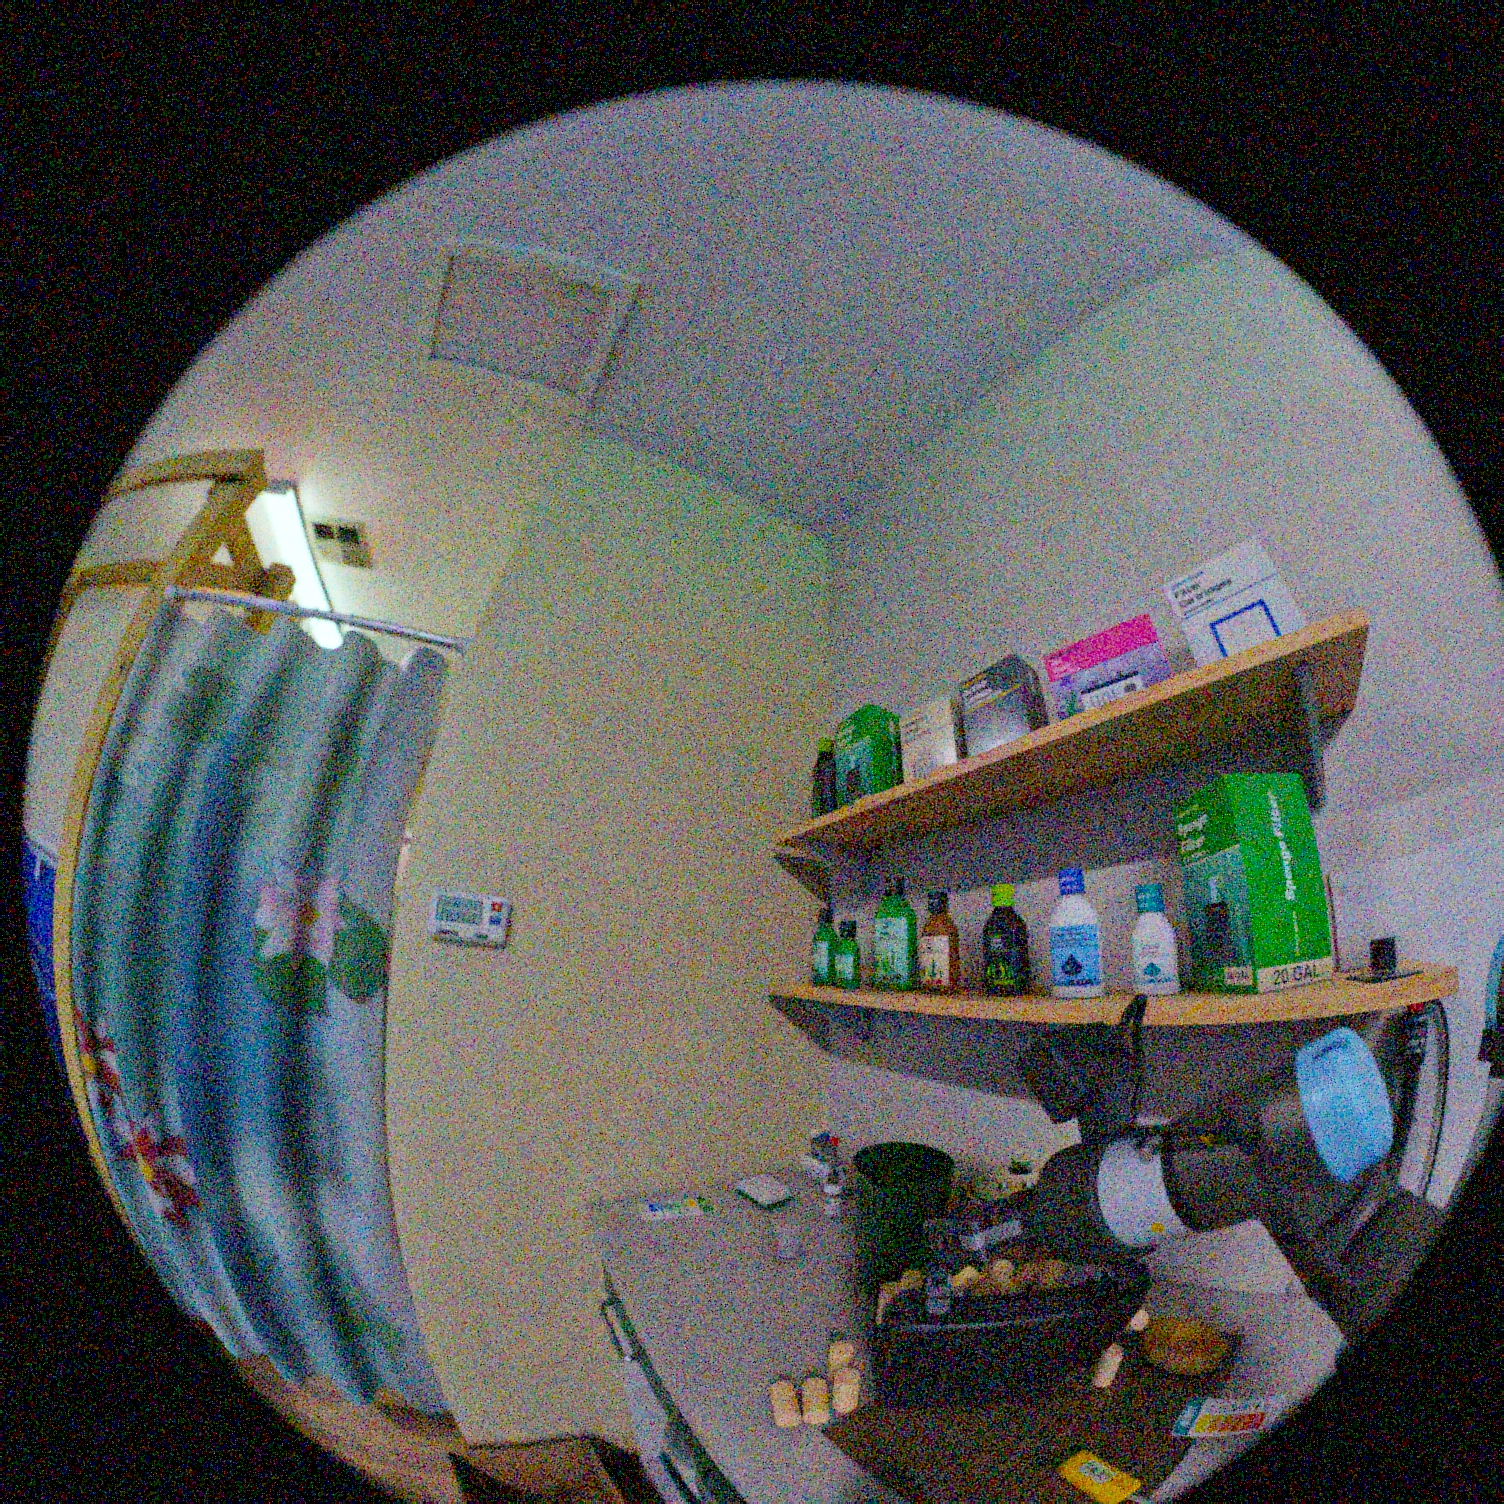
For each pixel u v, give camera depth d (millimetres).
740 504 1191
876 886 942
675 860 864
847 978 762
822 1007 823
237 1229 247
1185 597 384
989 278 493
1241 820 302
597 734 821
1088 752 471
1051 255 383
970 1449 155
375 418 682
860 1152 820
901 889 746
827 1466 158
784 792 1050
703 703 973
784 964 954
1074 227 282
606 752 825
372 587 1340
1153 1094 423
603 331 644
